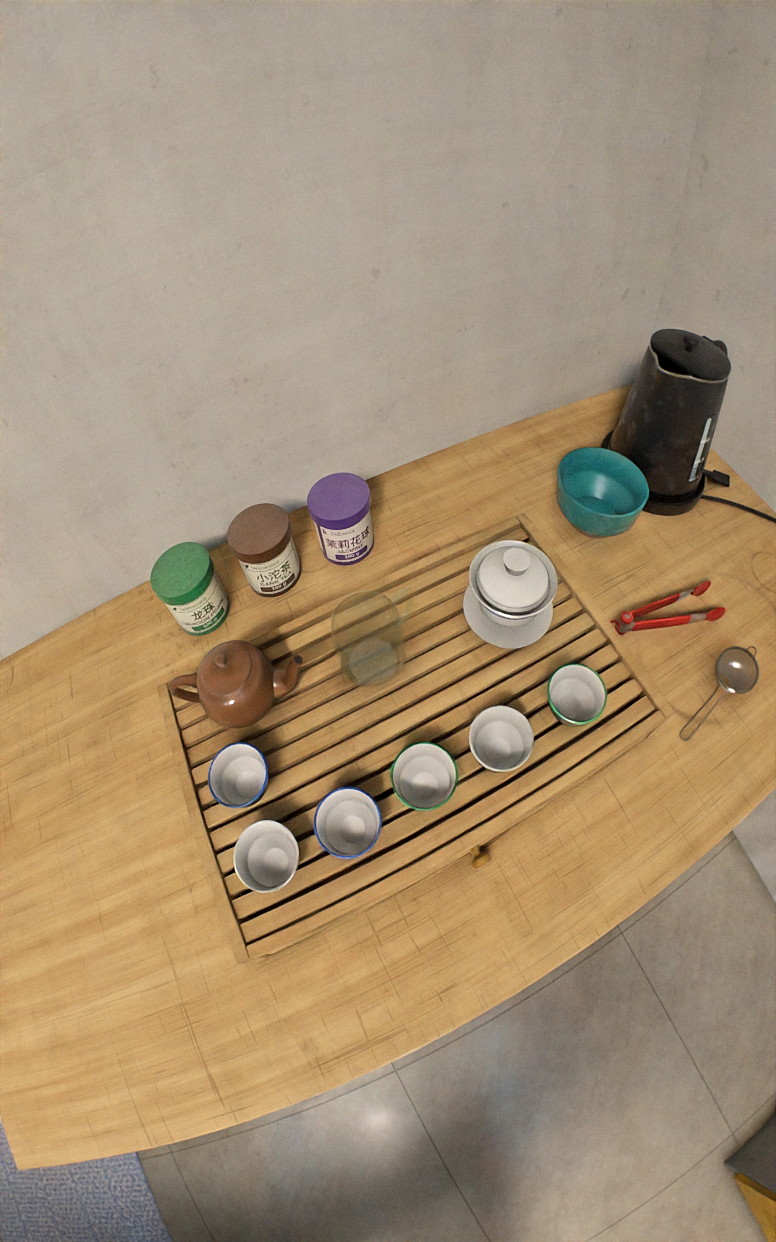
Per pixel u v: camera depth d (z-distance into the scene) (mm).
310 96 364
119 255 402
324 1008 436
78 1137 348
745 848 1099
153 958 460
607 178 554
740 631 615
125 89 284
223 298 493
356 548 682
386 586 610
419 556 704
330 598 678
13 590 608
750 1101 782
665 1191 705
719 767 528
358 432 726
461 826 470
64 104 266
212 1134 846
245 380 582
